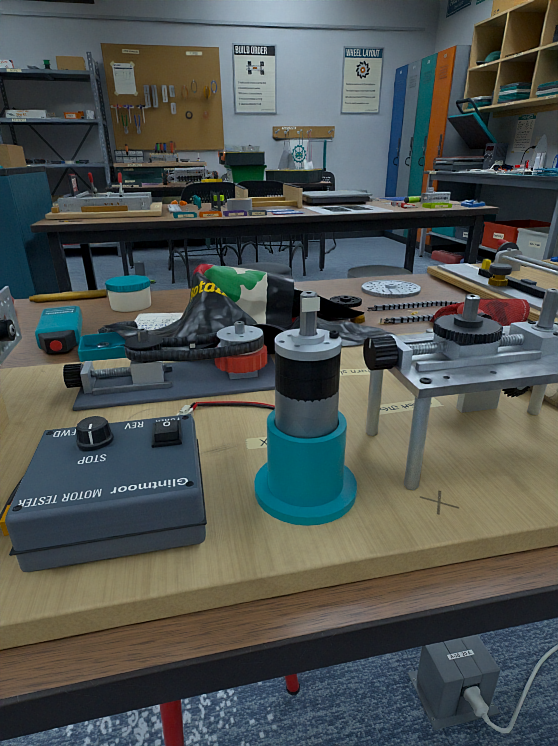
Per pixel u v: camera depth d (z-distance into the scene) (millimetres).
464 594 243
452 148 4486
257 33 4807
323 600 241
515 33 3710
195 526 241
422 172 4840
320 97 5167
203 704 895
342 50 5025
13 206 1657
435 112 4511
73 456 259
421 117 4762
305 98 5141
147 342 410
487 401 378
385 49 5106
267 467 304
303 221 1801
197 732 852
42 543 226
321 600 241
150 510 231
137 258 4867
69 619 219
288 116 5179
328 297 755
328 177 5535
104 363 478
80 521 225
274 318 581
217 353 410
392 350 277
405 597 242
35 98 4656
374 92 5253
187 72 4801
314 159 5420
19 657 216
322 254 4172
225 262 4633
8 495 292
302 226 1856
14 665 213
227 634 225
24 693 202
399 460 320
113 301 695
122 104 4801
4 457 329
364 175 5611
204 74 4838
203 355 409
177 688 217
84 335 558
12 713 201
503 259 822
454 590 246
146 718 875
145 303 707
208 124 5031
